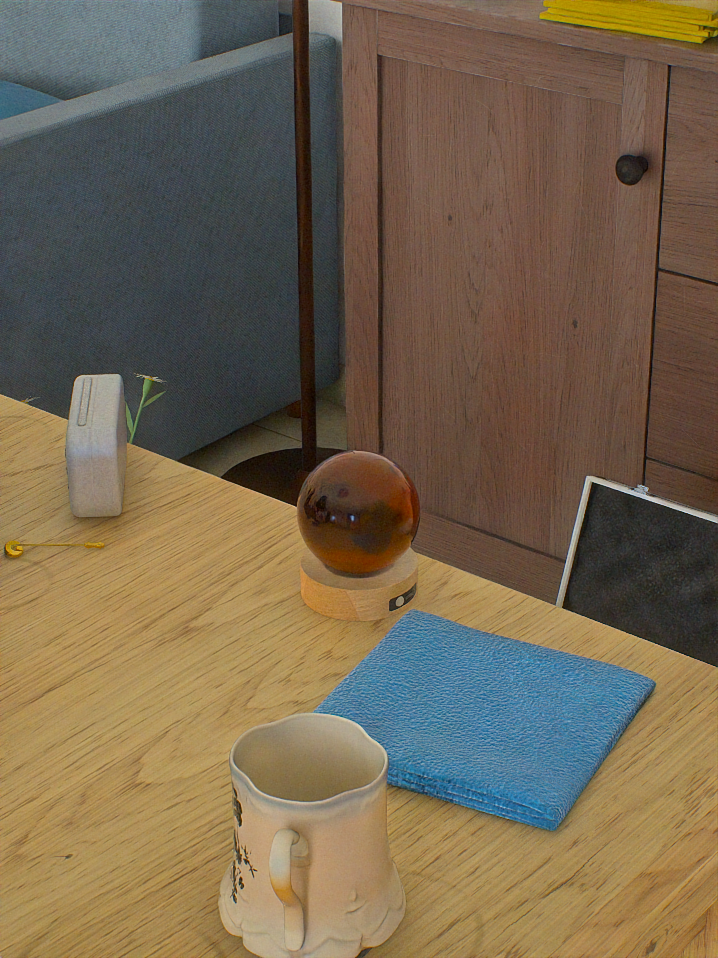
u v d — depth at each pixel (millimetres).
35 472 1352
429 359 2549
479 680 1100
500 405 2500
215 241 2889
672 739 1064
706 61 2119
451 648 1128
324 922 881
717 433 2295
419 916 935
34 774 1039
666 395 2322
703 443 2312
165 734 1071
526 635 1159
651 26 2175
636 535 2236
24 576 1225
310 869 871
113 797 1021
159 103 2720
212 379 2972
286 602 1195
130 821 1002
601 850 979
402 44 2387
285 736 914
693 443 2321
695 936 1086
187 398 2940
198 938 922
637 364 2333
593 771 1035
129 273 2768
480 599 1196
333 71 2986
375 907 892
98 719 1084
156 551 1252
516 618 1176
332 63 2979
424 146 2431
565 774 1021
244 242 2940
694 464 2331
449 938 921
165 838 990
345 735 914
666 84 2175
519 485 2527
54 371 2709
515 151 2346
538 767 1024
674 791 1022
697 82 2149
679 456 2341
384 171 2486
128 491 1326
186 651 1146
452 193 2429
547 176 2330
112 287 2750
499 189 2381
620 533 2245
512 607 1188
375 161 2479
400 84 2421
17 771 1042
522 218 2375
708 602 2185
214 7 2875
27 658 1140
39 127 2576
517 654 1123
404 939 921
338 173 3084
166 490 1327
